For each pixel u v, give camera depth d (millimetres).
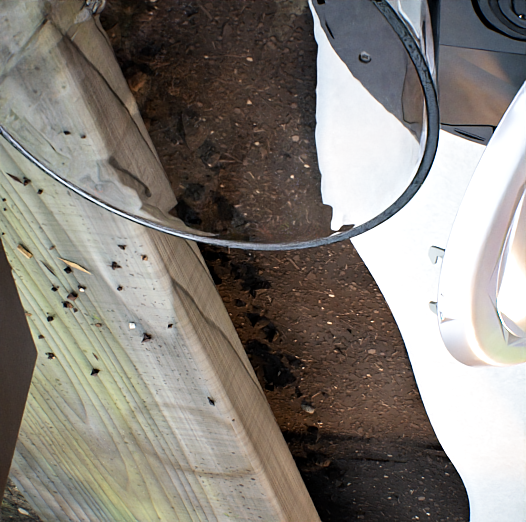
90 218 452
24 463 623
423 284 551
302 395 647
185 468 582
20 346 146
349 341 605
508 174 320
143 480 603
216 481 584
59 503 648
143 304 486
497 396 603
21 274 492
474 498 683
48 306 505
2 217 466
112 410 557
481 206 324
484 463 651
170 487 601
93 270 477
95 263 473
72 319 508
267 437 572
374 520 738
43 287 495
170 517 626
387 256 541
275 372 638
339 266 561
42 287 496
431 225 517
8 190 452
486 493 675
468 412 620
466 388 605
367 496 716
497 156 318
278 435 584
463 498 694
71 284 489
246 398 547
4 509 2417
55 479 627
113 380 537
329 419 661
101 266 474
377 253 542
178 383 525
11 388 141
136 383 534
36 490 643
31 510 2386
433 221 515
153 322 494
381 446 672
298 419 663
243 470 568
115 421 565
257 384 557
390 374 618
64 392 556
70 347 525
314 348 616
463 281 337
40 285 495
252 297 590
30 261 484
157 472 592
